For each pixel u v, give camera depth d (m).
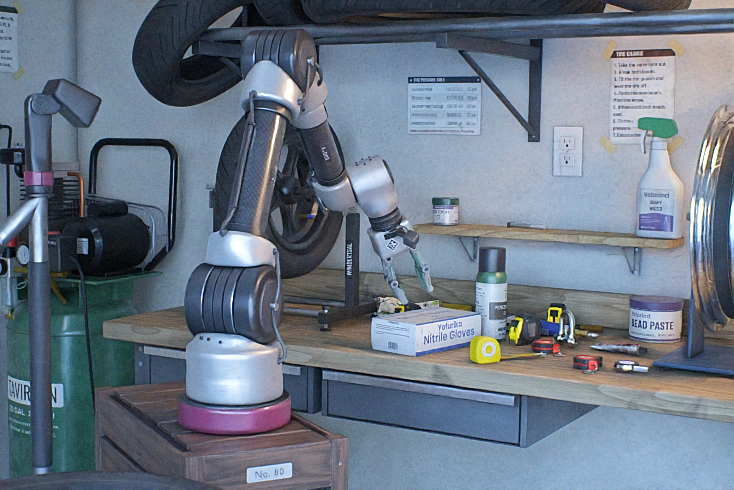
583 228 2.740
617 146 2.683
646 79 2.635
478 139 2.859
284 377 2.501
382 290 3.001
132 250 3.089
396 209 2.329
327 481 1.789
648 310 2.517
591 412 2.767
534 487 2.857
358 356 2.367
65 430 3.021
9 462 3.139
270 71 1.934
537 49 2.737
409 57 2.937
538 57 2.745
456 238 2.910
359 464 3.109
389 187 2.276
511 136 2.814
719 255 2.097
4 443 3.359
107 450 2.061
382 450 3.069
